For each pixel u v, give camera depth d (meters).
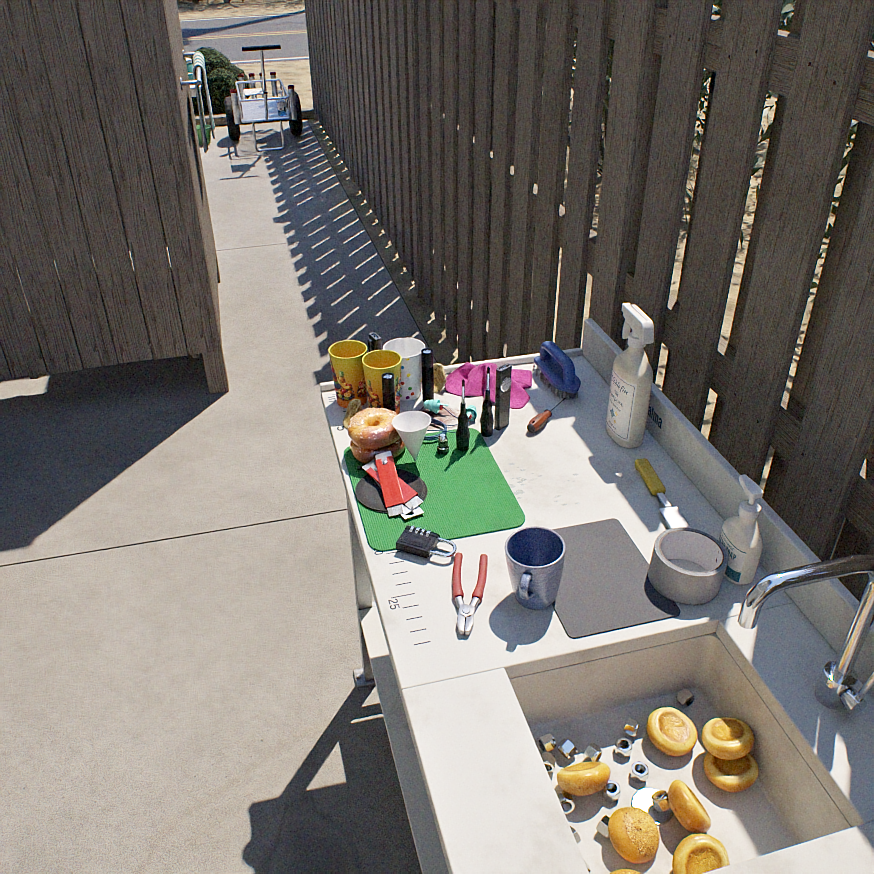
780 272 1.384
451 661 1.147
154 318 3.313
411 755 1.717
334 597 2.522
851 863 0.888
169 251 3.179
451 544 1.329
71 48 2.715
